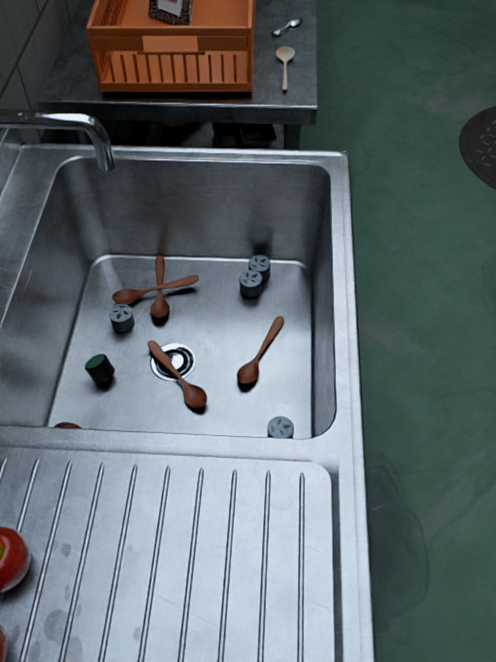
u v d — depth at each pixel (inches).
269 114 58.24
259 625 31.63
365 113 115.59
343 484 35.71
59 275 53.10
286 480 36.19
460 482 73.66
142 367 53.77
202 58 61.24
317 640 31.25
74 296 56.65
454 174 105.34
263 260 58.60
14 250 46.85
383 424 78.26
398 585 67.03
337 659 30.65
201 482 36.10
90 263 60.57
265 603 32.25
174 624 31.79
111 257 61.32
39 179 51.49
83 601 32.51
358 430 37.60
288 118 58.44
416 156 108.22
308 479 36.20
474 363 83.30
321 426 45.00
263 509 35.21
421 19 134.64
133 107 58.53
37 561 33.74
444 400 80.10
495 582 67.05
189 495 35.76
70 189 54.59
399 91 119.44
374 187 103.79
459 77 121.80
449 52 126.99
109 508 35.39
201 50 55.23
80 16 67.48
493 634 64.09
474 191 102.82
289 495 35.66
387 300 89.79
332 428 37.79
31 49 58.03
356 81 121.60
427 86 120.24
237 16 65.79
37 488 36.16
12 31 53.91
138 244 60.25
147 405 51.59
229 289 58.70
